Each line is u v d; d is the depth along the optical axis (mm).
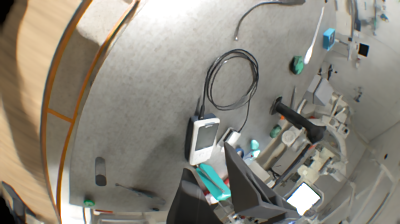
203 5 168
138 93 190
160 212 2407
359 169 2364
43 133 112
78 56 639
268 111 427
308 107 3099
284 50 318
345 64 2017
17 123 56
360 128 2932
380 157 1361
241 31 225
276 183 2851
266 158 3961
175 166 323
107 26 666
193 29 183
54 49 77
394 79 767
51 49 74
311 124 325
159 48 174
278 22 257
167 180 337
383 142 1507
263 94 362
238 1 188
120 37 137
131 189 276
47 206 116
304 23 310
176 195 141
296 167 4428
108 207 272
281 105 403
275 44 288
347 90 2553
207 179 333
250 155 542
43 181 108
